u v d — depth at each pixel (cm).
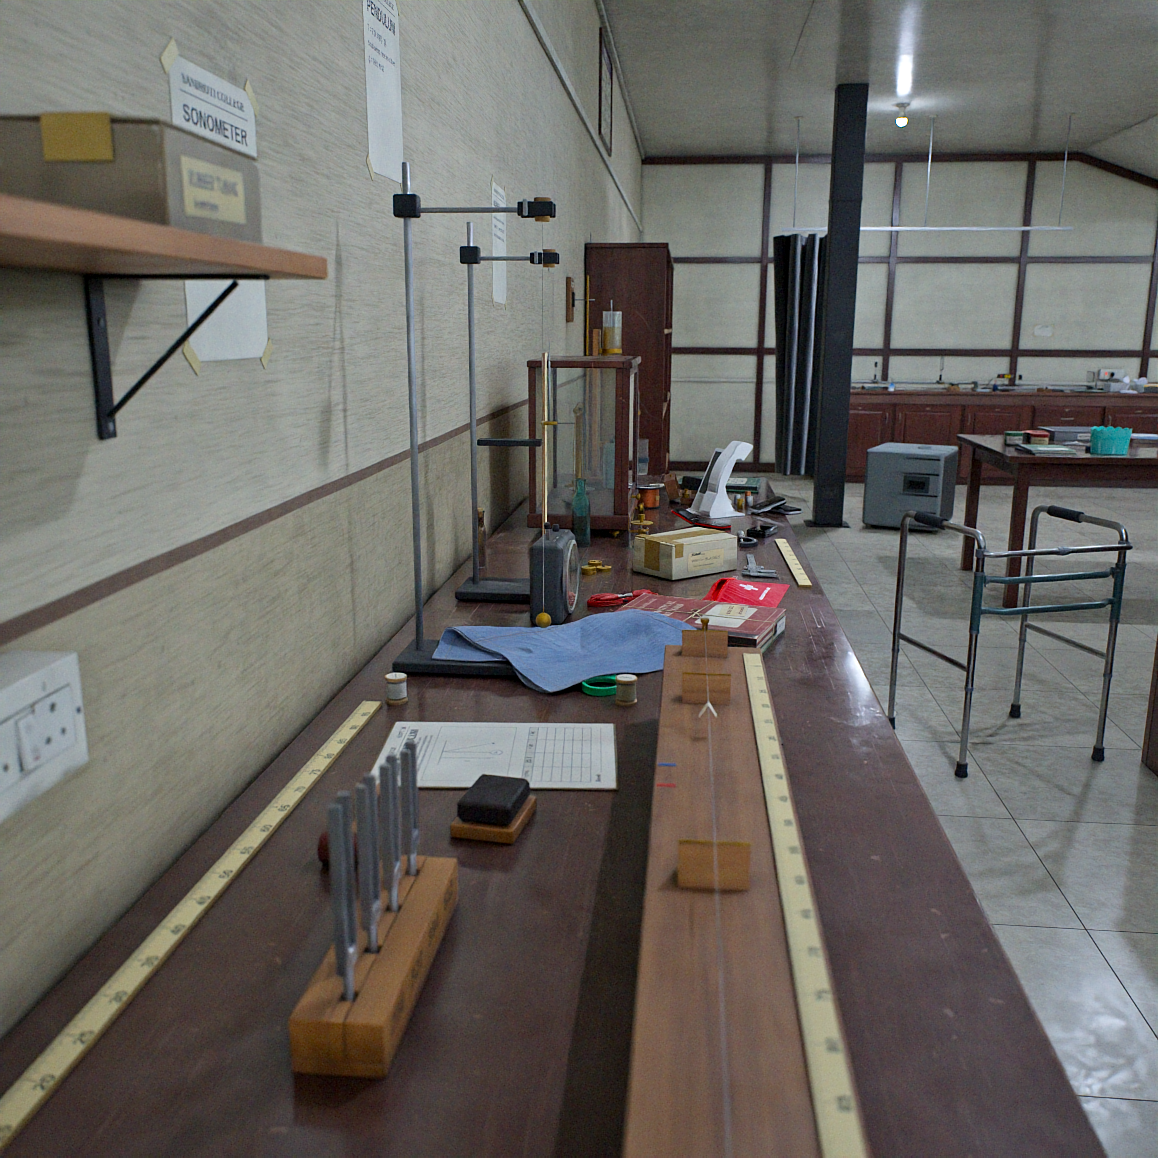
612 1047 80.7
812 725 146.3
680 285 1043.1
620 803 122.0
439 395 221.6
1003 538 741.0
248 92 123.0
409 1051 80.1
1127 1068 209.7
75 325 89.9
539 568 188.4
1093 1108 198.9
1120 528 343.5
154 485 104.0
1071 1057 212.8
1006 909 267.0
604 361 265.9
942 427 977.9
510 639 173.4
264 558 131.7
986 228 831.6
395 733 141.9
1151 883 279.9
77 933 92.7
